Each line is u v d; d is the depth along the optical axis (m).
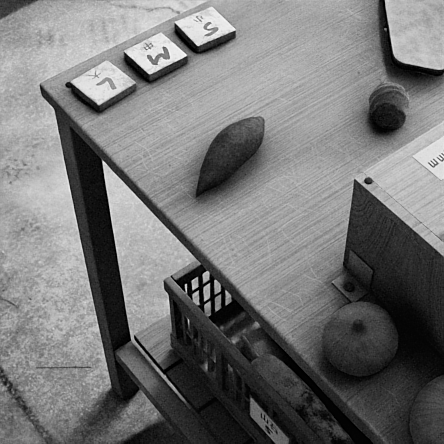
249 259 1.048
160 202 1.100
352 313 0.930
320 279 1.030
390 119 1.143
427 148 0.954
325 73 1.235
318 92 1.212
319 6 1.322
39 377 1.847
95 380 1.842
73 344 1.894
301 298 1.014
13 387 1.832
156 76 1.227
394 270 0.954
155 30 1.293
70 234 2.069
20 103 2.329
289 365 1.613
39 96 2.344
